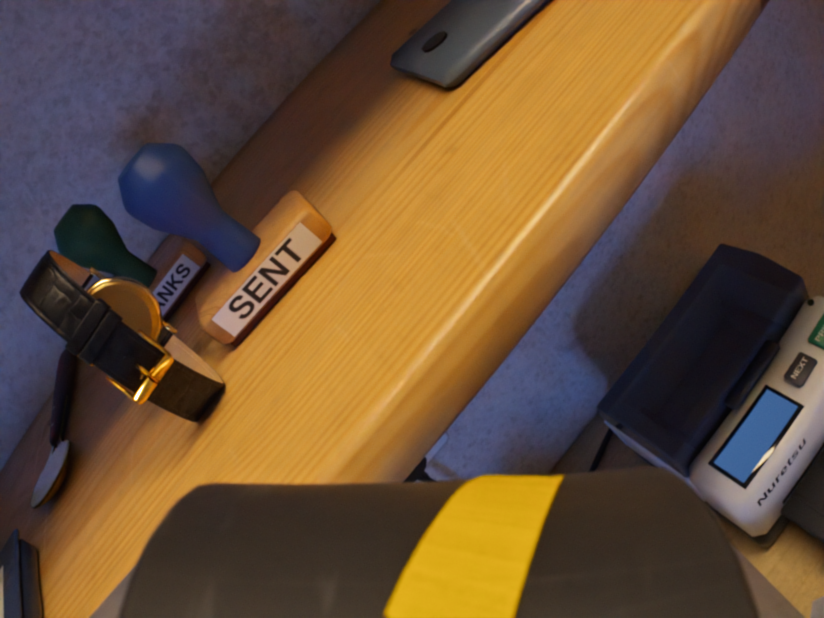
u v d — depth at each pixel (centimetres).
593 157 16.7
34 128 35.1
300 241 22.6
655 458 48.2
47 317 18.5
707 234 65.0
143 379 19.4
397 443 16.5
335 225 24.1
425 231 19.6
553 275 17.1
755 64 61.5
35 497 29.0
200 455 20.8
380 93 29.7
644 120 17.0
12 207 35.9
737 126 62.6
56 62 34.4
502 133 20.1
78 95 35.7
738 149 63.7
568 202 16.6
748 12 17.8
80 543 23.4
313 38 41.3
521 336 17.4
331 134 30.6
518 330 17.1
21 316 38.1
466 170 20.2
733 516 41.4
